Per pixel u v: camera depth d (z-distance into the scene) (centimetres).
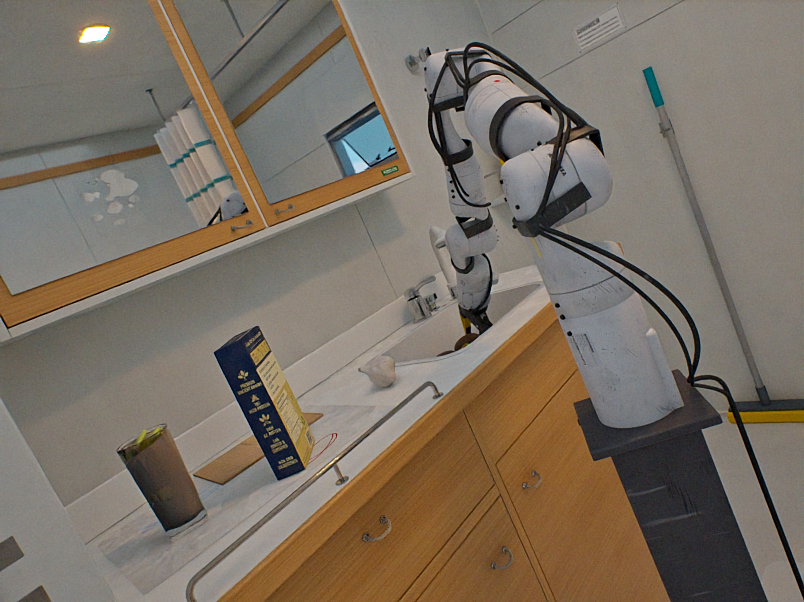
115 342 102.1
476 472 90.9
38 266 84.0
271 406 80.6
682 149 181.8
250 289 122.2
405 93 169.0
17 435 42.4
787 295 179.6
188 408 108.6
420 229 162.4
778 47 157.5
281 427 81.1
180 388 108.3
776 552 142.5
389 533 77.1
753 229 178.2
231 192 107.7
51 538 42.6
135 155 96.7
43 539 42.2
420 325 139.7
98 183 91.8
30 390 92.2
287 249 130.5
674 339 207.8
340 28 135.8
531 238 63.2
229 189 107.6
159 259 96.4
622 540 116.4
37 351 93.9
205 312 114.4
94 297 88.5
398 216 157.3
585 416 71.8
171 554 74.4
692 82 173.0
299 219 117.6
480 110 77.2
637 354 62.9
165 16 105.9
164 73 103.1
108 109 95.1
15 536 41.2
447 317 145.6
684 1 166.6
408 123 167.4
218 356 79.4
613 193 200.8
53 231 86.2
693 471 64.2
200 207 102.9
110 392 100.0
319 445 89.5
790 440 178.7
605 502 114.8
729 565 66.0
